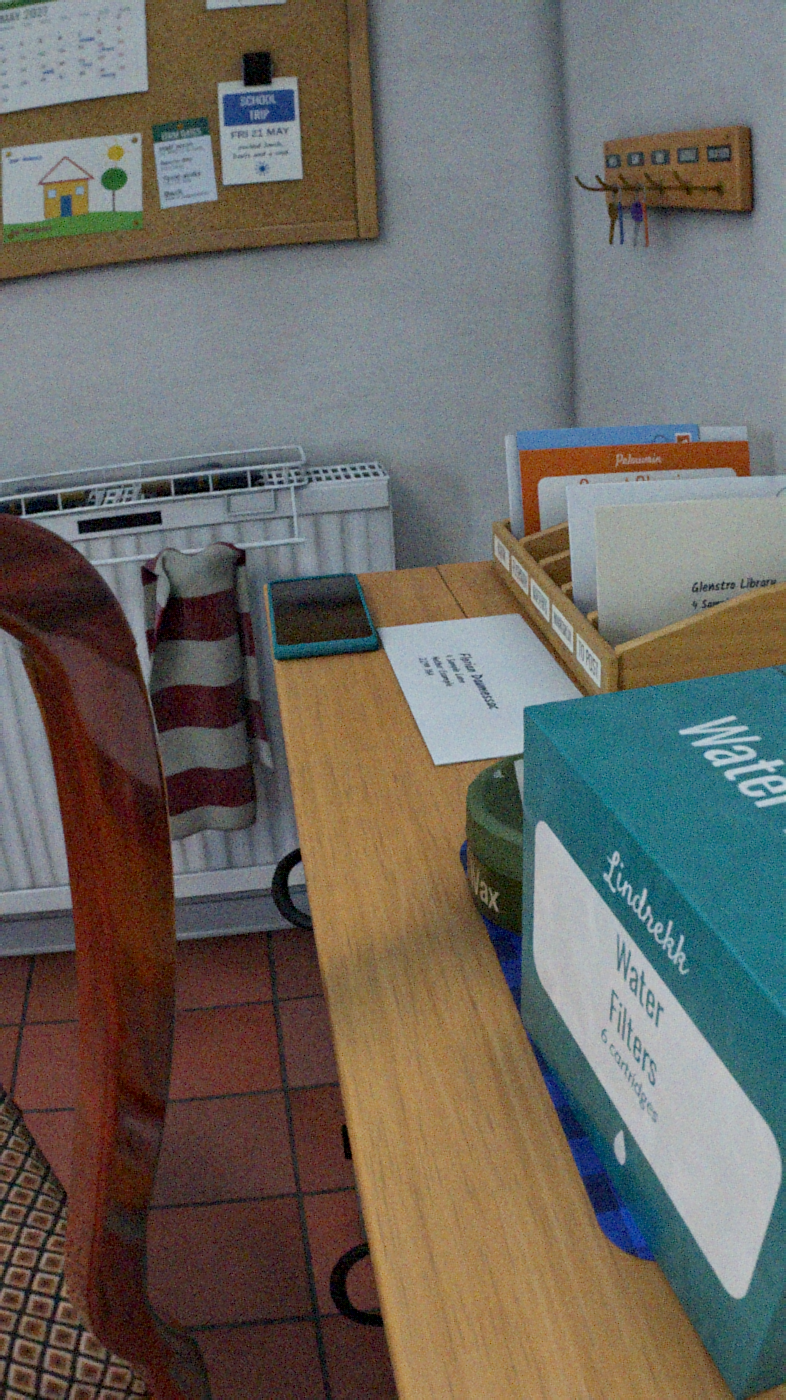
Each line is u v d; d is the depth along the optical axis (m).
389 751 0.672
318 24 1.278
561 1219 0.354
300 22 1.273
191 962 1.778
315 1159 1.385
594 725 0.373
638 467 0.931
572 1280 0.329
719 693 0.390
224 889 1.668
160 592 1.347
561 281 1.499
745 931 0.267
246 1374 1.073
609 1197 0.358
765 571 0.735
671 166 1.045
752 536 0.726
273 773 1.606
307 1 1.261
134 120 1.298
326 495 1.444
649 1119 0.324
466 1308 0.321
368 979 0.481
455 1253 0.343
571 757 0.353
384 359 1.511
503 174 1.421
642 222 1.097
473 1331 0.313
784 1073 0.239
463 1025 0.450
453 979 0.478
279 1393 1.049
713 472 0.941
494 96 1.370
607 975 0.345
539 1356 0.302
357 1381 1.064
